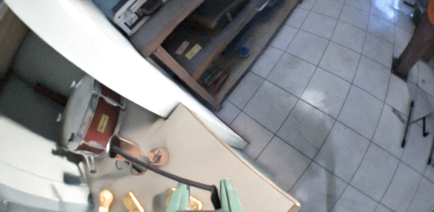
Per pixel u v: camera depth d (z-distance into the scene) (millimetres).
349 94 835
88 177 347
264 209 181
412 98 535
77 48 174
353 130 713
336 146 721
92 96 336
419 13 572
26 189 115
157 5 703
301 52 1167
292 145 853
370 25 970
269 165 845
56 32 141
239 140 816
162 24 620
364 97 768
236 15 976
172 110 369
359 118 726
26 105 299
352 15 1107
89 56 193
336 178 618
